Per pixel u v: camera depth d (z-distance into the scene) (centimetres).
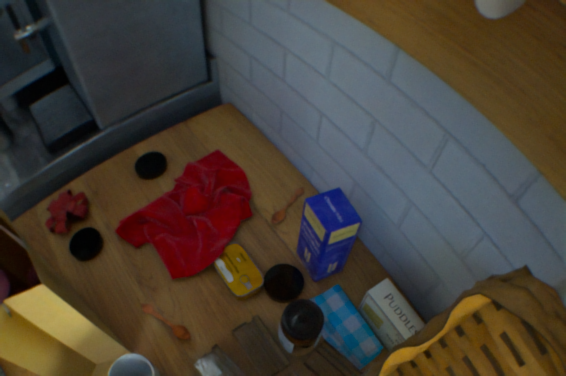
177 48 65.3
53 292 38.4
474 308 18.1
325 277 70.5
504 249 43.2
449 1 24.5
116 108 71.0
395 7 29.8
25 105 77.4
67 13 44.0
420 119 41.6
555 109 24.2
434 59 31.5
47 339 45.0
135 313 67.9
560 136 25.6
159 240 69.2
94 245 69.2
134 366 57.3
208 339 67.2
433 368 24.8
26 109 76.9
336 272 70.6
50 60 70.2
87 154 76.4
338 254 62.9
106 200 73.8
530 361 18.4
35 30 49.6
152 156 75.0
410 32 31.1
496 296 16.1
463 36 26.5
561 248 34.9
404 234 60.6
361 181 61.7
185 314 68.2
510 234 40.8
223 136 78.9
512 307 15.6
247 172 76.4
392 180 54.6
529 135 28.5
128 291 68.9
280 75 59.4
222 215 72.4
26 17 69.5
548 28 19.1
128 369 56.8
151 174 73.8
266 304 69.2
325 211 55.2
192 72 73.8
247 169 76.6
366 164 57.4
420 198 51.7
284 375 66.2
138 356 53.0
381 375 25.4
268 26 51.5
